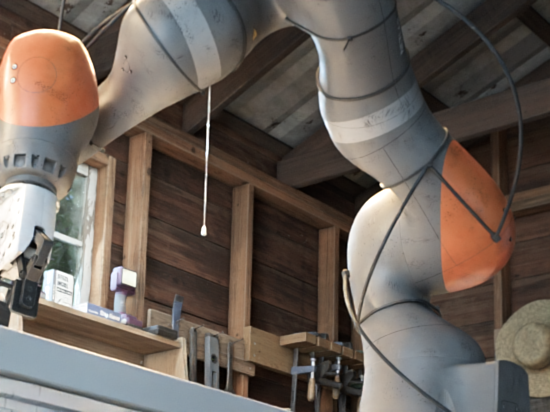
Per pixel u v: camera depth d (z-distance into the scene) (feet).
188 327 14.201
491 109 14.340
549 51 16.257
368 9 4.680
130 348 13.273
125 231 14.060
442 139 5.208
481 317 16.509
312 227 17.102
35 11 13.259
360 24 4.710
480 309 16.546
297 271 16.669
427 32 15.261
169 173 14.851
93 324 12.343
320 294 16.942
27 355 2.905
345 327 17.411
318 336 15.665
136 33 4.695
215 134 15.664
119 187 14.116
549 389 15.108
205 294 15.077
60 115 4.560
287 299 16.404
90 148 4.951
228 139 15.864
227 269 15.480
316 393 15.533
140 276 13.770
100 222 13.491
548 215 16.112
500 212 5.278
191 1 4.644
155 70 4.700
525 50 16.065
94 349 12.963
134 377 3.186
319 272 17.037
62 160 4.552
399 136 5.097
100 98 4.992
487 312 16.459
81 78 4.631
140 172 14.089
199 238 15.127
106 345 13.112
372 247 5.460
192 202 15.112
